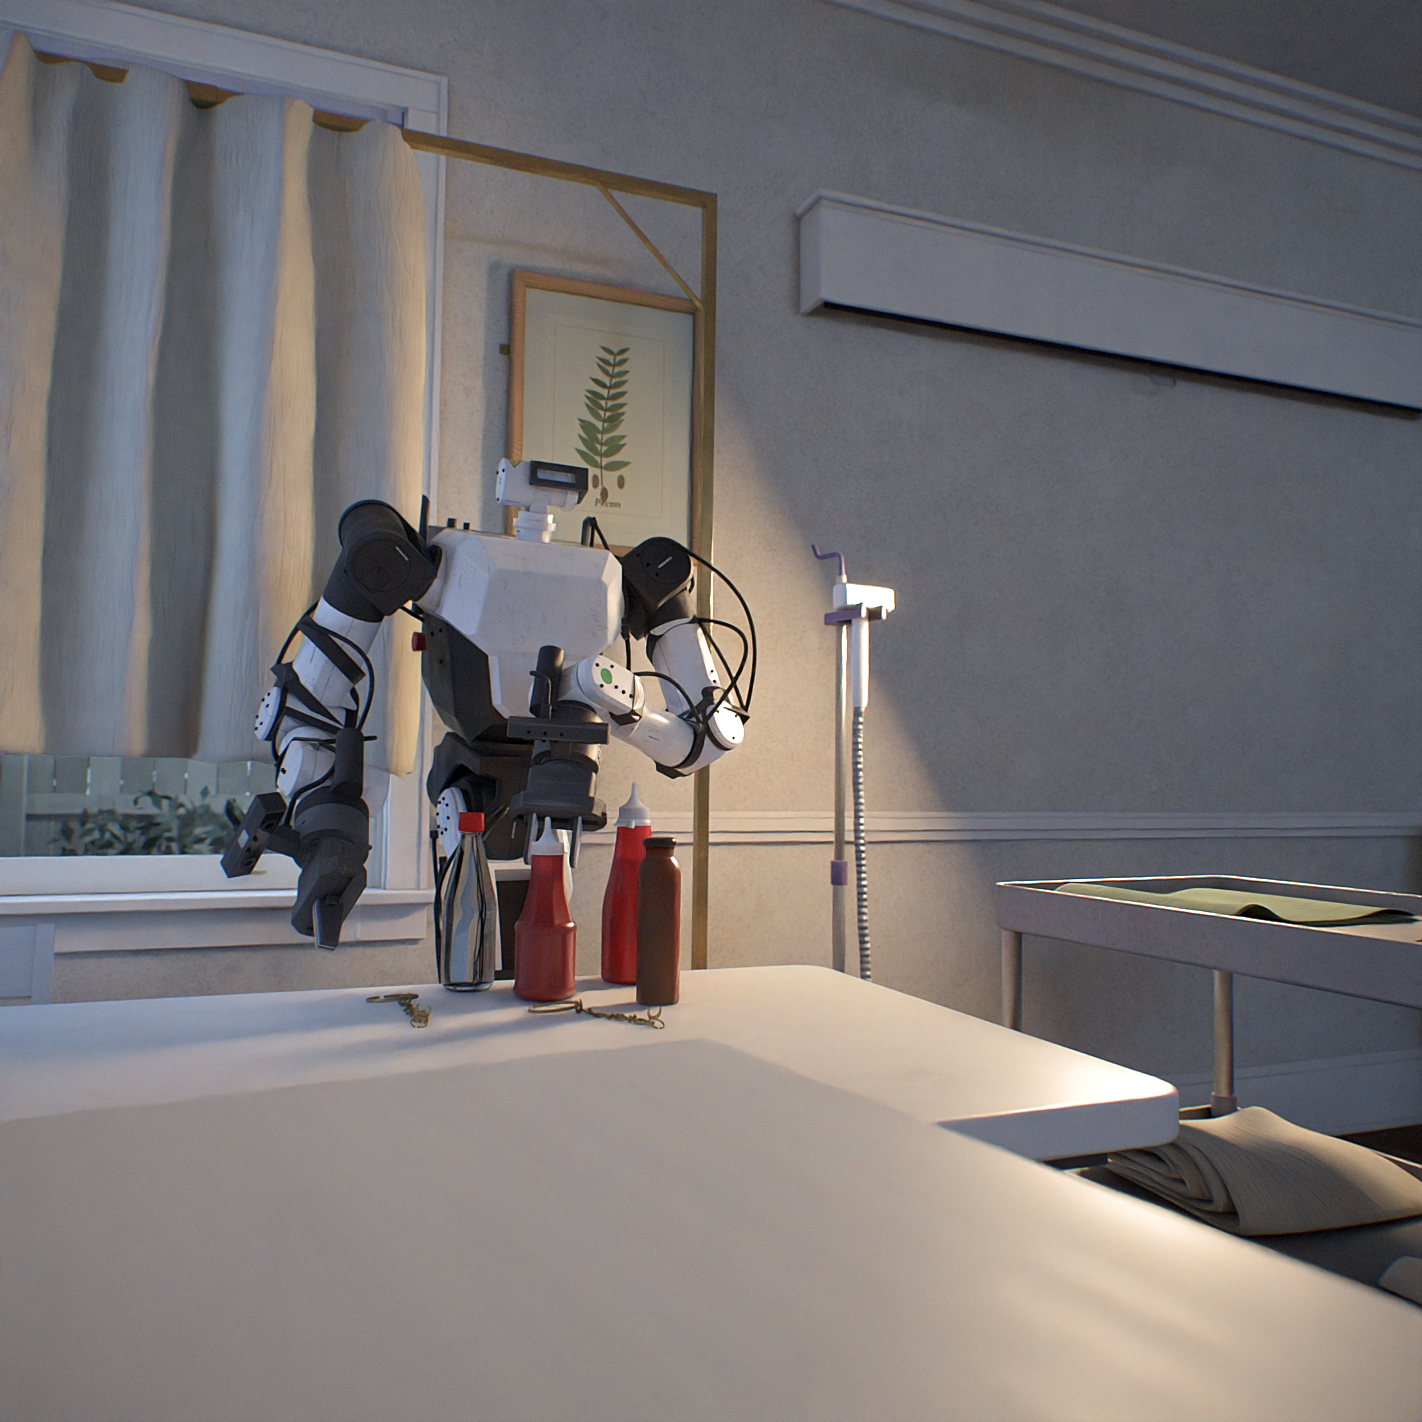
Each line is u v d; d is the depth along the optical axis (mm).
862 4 2996
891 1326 283
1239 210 3474
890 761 2959
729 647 2808
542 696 1552
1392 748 3617
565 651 1742
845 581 2524
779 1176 387
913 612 3002
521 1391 251
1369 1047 3529
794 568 2881
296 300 2071
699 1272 312
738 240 2861
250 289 2029
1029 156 3197
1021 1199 369
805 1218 351
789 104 2929
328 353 2134
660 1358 266
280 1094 476
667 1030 1294
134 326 1977
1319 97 3499
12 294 1893
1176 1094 1072
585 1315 286
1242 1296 302
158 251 1983
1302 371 3383
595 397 2697
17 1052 1156
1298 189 3566
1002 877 3069
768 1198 367
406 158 2199
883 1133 435
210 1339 272
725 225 2850
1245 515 3433
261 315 2019
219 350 2054
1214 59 3347
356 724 1745
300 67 2482
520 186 2664
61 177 1955
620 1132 432
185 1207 353
